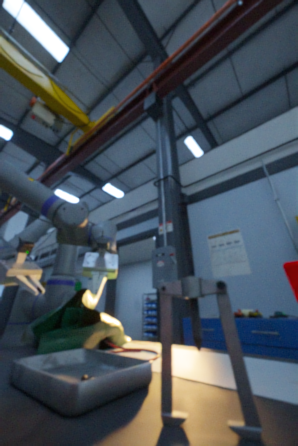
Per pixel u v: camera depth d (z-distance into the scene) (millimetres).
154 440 136
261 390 219
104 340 443
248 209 2311
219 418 164
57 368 297
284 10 4741
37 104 4516
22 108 7050
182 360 350
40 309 978
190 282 188
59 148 8938
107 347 488
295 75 6040
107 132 4316
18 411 179
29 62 4164
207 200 2735
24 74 3967
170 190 2975
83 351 338
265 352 1327
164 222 2536
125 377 209
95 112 7360
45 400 187
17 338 931
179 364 323
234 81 6233
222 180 2697
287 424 155
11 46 3931
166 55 5564
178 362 336
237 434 139
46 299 996
